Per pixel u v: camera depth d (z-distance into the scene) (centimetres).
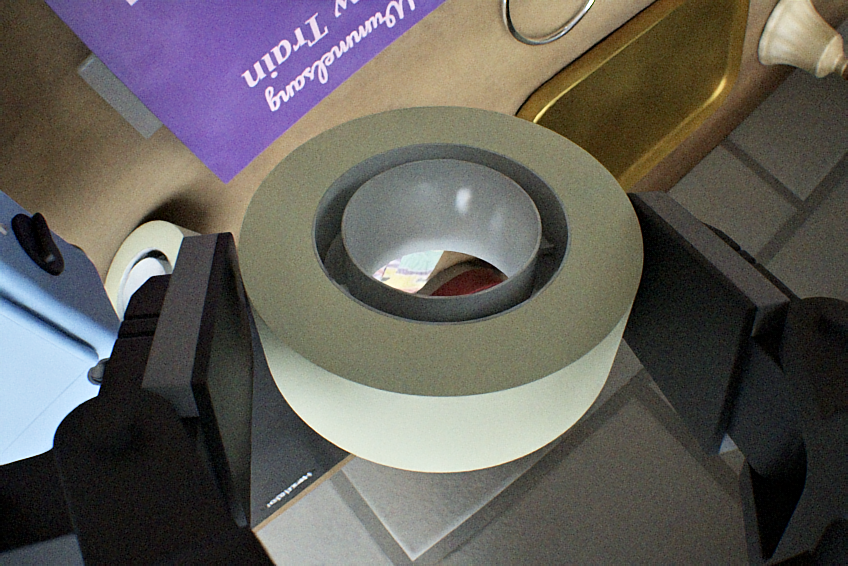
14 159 19.6
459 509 50.1
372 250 10.9
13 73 17.7
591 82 38.1
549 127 38.5
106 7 17.6
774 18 48.5
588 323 8.2
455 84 31.6
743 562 43.1
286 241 9.2
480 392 7.6
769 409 6.9
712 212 56.9
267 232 9.3
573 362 7.8
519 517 48.9
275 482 43.2
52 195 21.6
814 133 58.0
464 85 32.0
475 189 10.6
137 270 24.6
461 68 31.1
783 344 6.7
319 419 8.9
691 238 8.6
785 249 53.7
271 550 51.5
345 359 7.9
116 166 22.7
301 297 8.5
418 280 36.5
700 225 8.9
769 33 49.3
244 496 7.3
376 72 28.0
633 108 43.4
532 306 8.4
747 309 7.0
